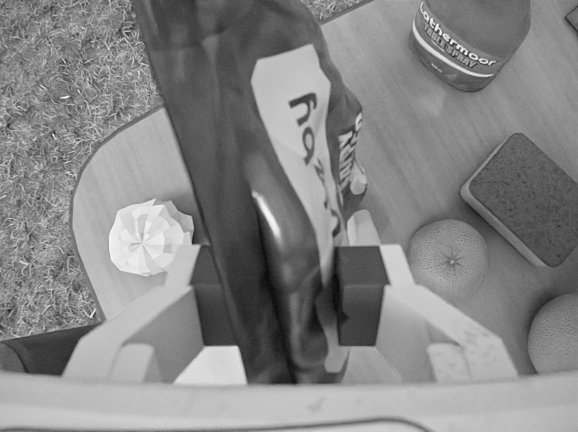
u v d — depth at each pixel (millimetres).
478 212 344
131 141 389
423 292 84
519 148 319
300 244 83
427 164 358
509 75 357
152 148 386
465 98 359
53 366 517
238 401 53
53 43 1249
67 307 1160
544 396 52
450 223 311
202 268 91
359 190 177
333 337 101
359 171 180
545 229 312
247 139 80
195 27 68
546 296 337
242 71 79
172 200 379
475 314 342
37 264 1182
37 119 1228
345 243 120
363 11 377
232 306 74
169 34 61
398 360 88
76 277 1165
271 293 91
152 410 51
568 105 349
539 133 349
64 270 1171
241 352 78
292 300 87
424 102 363
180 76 63
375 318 91
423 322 78
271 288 91
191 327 89
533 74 355
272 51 87
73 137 1193
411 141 361
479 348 69
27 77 1248
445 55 324
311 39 99
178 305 83
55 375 512
